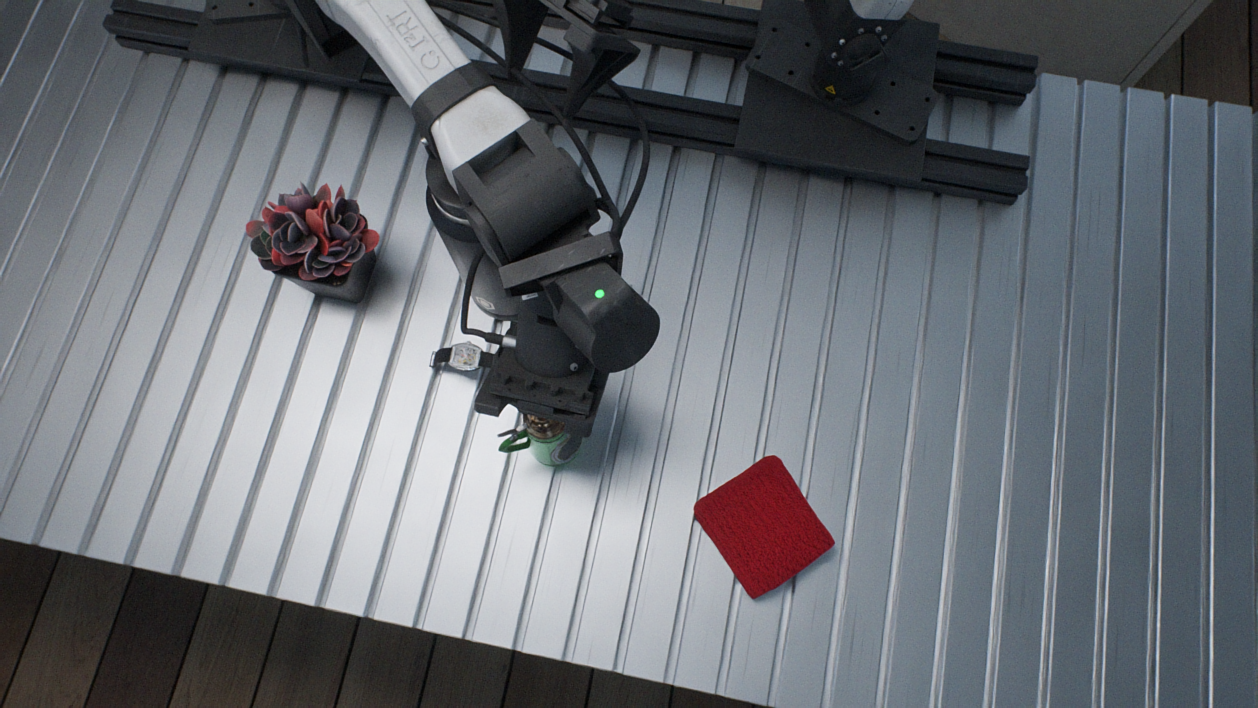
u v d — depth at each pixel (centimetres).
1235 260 91.2
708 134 92.0
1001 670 79.4
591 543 84.3
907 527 83.3
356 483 86.2
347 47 69.1
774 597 81.5
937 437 85.9
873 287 90.6
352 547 83.2
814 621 80.8
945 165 90.3
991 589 81.6
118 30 96.7
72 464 85.8
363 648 149.4
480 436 86.3
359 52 94.3
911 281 90.8
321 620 150.8
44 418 87.2
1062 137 95.7
